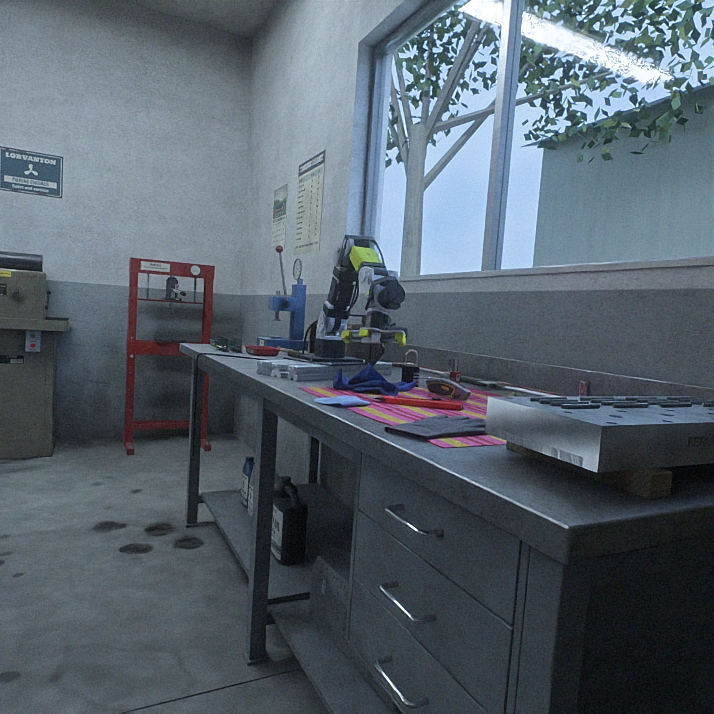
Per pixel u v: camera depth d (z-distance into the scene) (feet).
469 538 2.477
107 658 5.430
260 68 13.930
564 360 4.944
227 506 8.258
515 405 2.472
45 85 12.664
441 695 2.636
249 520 7.770
